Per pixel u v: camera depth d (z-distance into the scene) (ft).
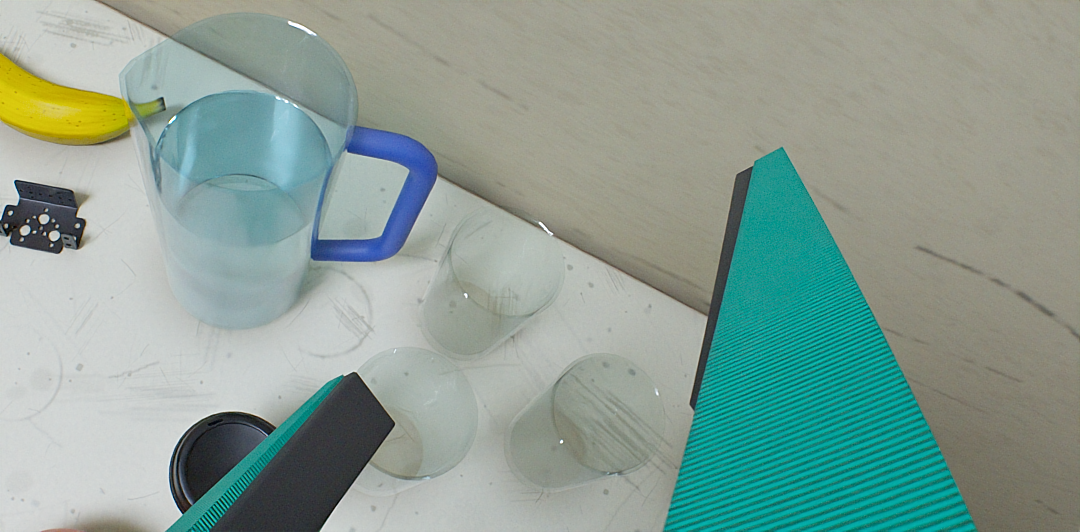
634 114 1.694
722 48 1.470
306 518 0.230
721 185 1.781
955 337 1.921
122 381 1.591
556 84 1.700
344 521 1.639
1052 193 1.440
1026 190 1.462
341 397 0.264
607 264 2.124
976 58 1.276
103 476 1.502
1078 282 1.602
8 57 1.770
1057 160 1.373
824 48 1.385
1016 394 2.023
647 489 1.902
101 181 1.741
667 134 1.709
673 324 2.115
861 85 1.420
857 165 1.584
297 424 0.252
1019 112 1.326
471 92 1.811
